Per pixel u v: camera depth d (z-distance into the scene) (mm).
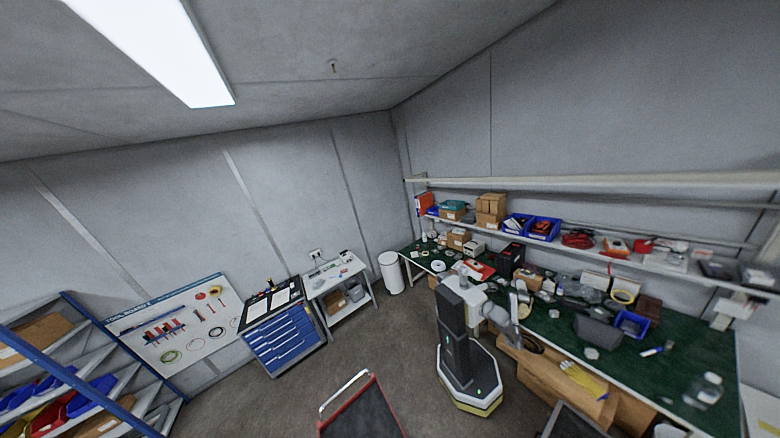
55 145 1254
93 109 985
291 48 920
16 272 1408
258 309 2032
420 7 875
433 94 2106
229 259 2116
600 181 969
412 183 3060
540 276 1565
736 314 967
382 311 2687
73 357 1643
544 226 1575
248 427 1779
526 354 1410
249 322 1874
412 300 2739
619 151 1154
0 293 1390
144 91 950
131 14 539
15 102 801
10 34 546
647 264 1046
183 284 1944
